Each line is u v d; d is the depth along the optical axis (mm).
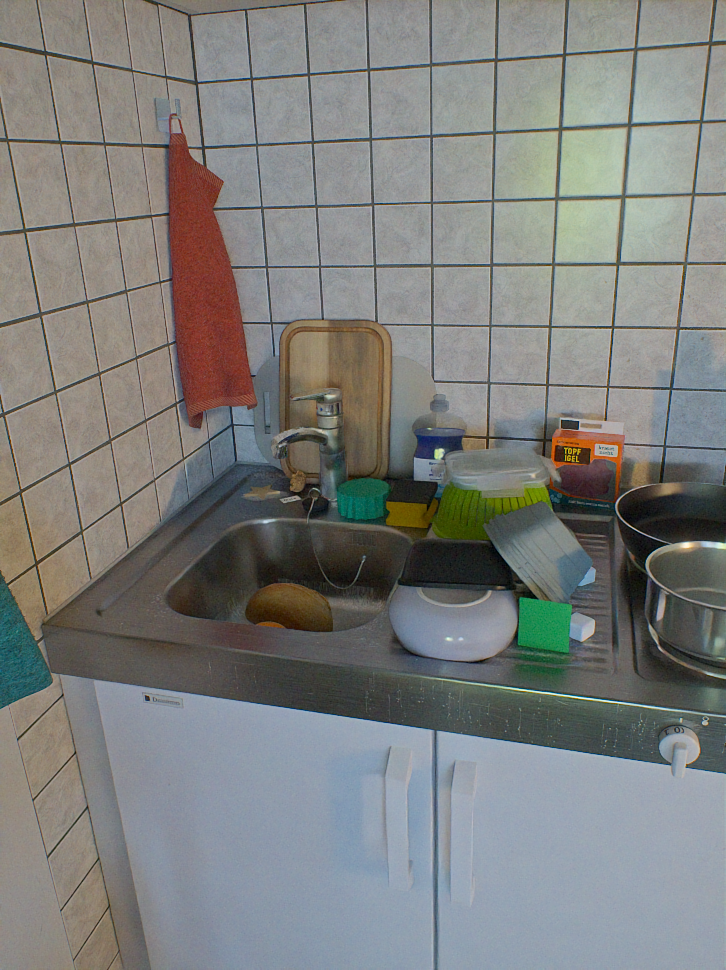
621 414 1329
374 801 979
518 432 1389
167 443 1304
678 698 828
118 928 1238
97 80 1059
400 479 1448
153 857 1135
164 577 1142
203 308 1287
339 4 1212
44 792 1051
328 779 986
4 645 792
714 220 1184
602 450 1254
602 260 1247
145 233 1197
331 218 1338
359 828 1003
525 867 952
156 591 1104
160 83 1210
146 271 1207
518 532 962
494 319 1327
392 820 937
